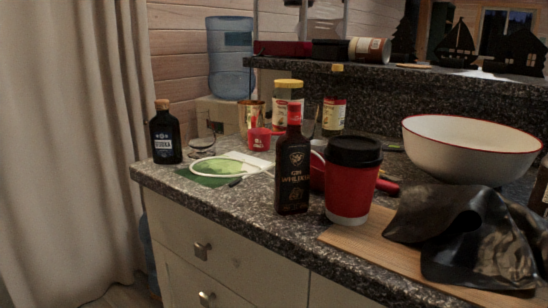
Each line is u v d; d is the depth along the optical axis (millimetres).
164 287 823
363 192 453
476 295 342
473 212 444
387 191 574
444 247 408
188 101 1716
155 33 1465
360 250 423
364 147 443
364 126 981
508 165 511
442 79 778
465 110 795
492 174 524
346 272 400
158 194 693
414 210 491
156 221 737
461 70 883
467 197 419
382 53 904
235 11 1819
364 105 962
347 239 446
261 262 538
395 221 483
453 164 544
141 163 705
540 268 354
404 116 898
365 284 386
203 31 1679
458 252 404
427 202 491
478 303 331
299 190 493
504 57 894
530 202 479
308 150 476
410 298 353
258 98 1215
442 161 556
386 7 3538
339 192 458
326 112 879
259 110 836
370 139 476
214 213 540
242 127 856
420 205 494
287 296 522
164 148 681
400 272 382
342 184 450
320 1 1085
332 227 473
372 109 950
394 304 368
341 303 452
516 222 414
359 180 442
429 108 849
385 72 862
